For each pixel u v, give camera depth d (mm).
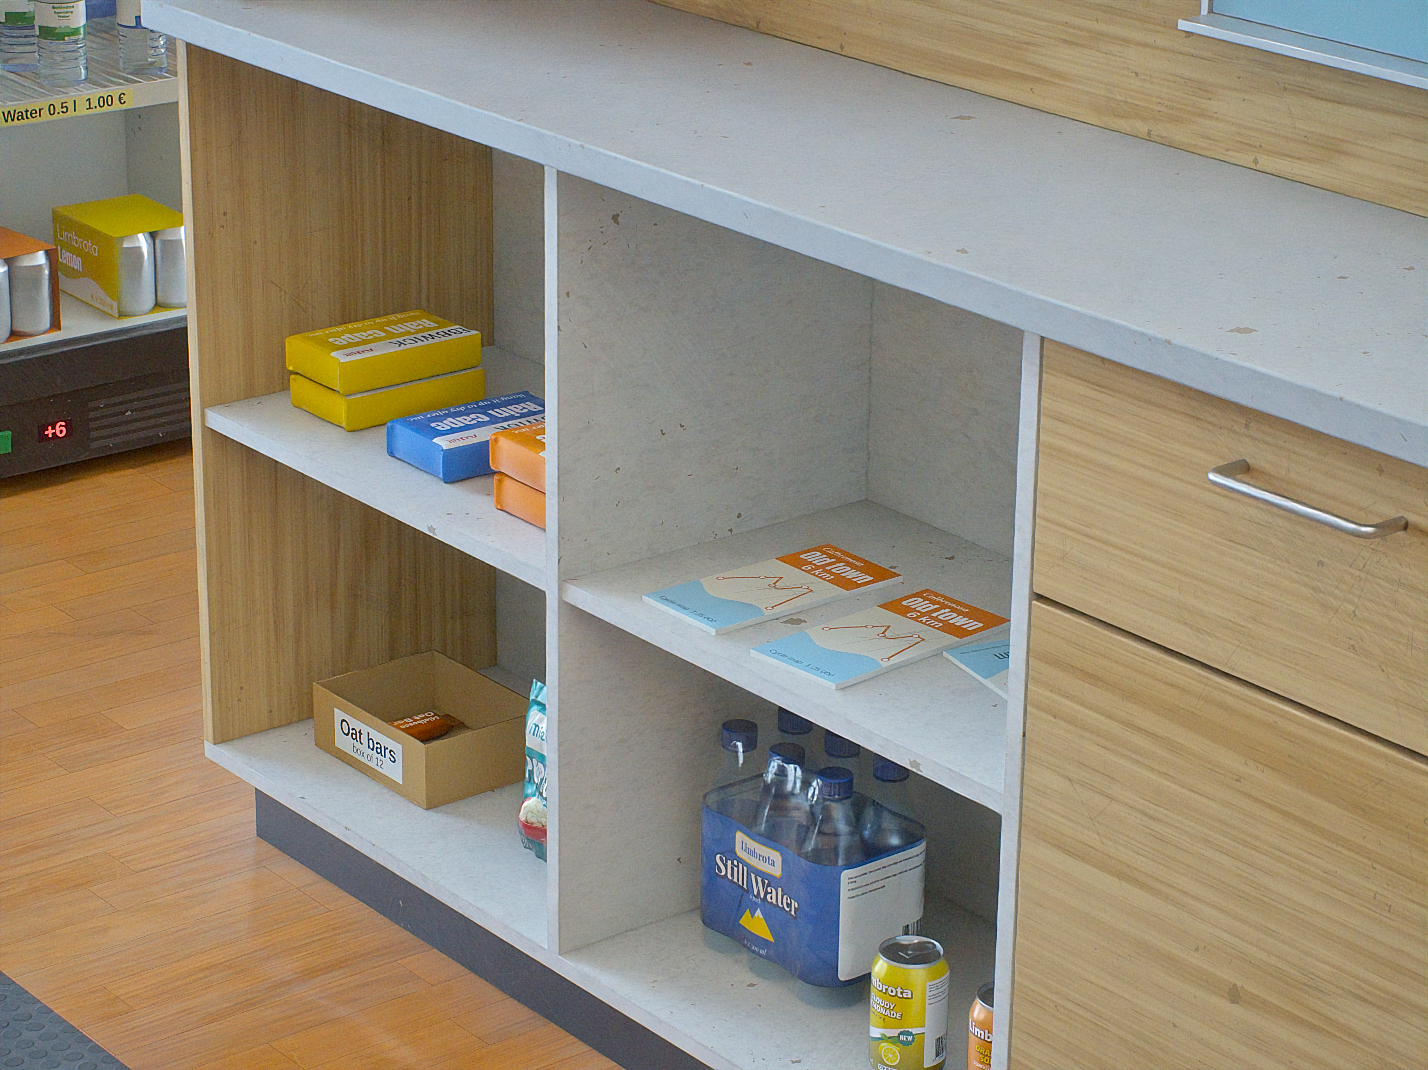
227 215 3518
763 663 2963
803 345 3237
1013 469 3173
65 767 3896
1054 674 2647
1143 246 2647
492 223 3726
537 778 3425
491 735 3572
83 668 4156
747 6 3309
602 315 3079
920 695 2904
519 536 3235
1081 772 2647
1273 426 2421
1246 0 2808
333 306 3629
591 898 3264
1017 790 2708
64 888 3620
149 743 3959
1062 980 2714
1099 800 2638
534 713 3418
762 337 3203
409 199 3651
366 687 3709
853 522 3280
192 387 3565
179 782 3863
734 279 3163
